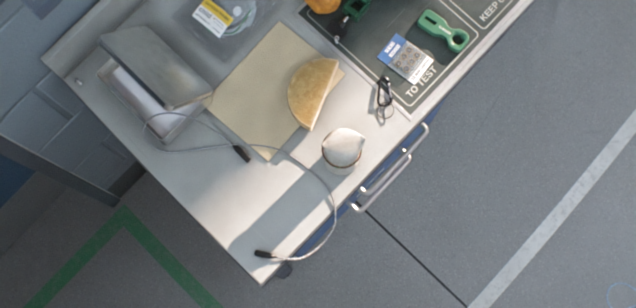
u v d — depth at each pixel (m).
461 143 2.155
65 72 1.260
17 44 1.124
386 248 2.086
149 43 1.214
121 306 2.054
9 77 1.175
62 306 2.055
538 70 2.206
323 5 1.243
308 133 1.240
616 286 2.047
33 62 1.204
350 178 1.222
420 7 1.292
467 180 2.129
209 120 1.248
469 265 2.071
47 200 2.069
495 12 1.289
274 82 1.258
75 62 1.263
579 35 2.233
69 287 2.068
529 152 2.146
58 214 2.119
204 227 1.206
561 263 2.067
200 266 2.080
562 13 2.251
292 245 1.197
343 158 1.101
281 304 2.052
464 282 2.059
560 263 2.067
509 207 2.108
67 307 2.054
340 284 2.063
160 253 2.089
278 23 1.284
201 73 1.268
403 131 1.239
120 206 2.123
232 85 1.258
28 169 1.823
